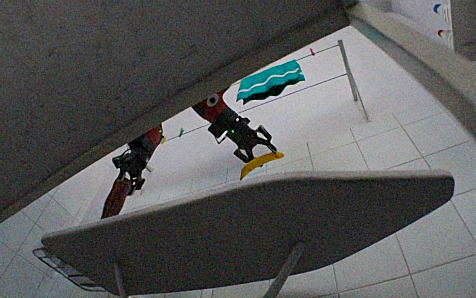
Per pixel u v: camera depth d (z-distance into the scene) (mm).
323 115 1356
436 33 1493
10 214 693
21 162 589
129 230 631
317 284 736
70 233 673
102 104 483
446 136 910
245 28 395
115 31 401
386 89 1291
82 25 393
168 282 792
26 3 366
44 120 509
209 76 437
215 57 425
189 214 578
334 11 362
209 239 631
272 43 393
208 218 583
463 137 867
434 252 644
